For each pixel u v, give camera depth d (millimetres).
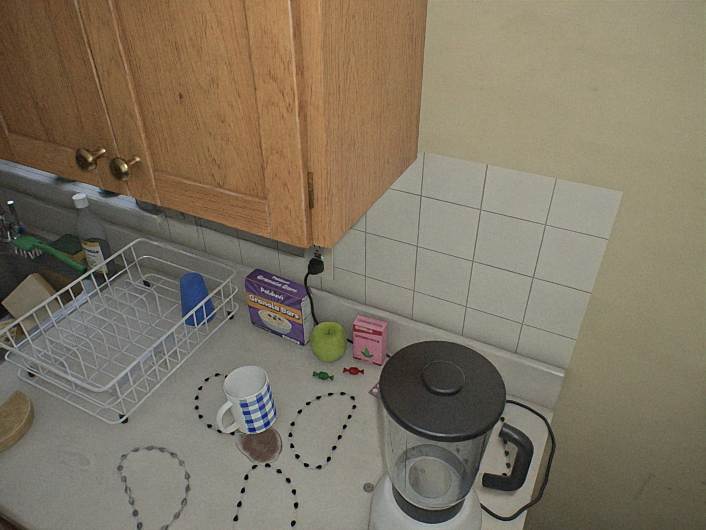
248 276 1199
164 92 686
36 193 1550
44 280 1471
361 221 1072
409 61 786
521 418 1054
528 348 1050
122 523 892
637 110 747
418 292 1102
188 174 746
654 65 710
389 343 1179
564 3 720
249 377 1047
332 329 1167
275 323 1221
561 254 913
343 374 1148
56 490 940
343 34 598
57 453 999
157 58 662
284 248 1214
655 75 716
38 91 800
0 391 1117
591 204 845
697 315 862
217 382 1133
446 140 900
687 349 900
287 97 597
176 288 1383
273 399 1037
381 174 805
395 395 633
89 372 1157
